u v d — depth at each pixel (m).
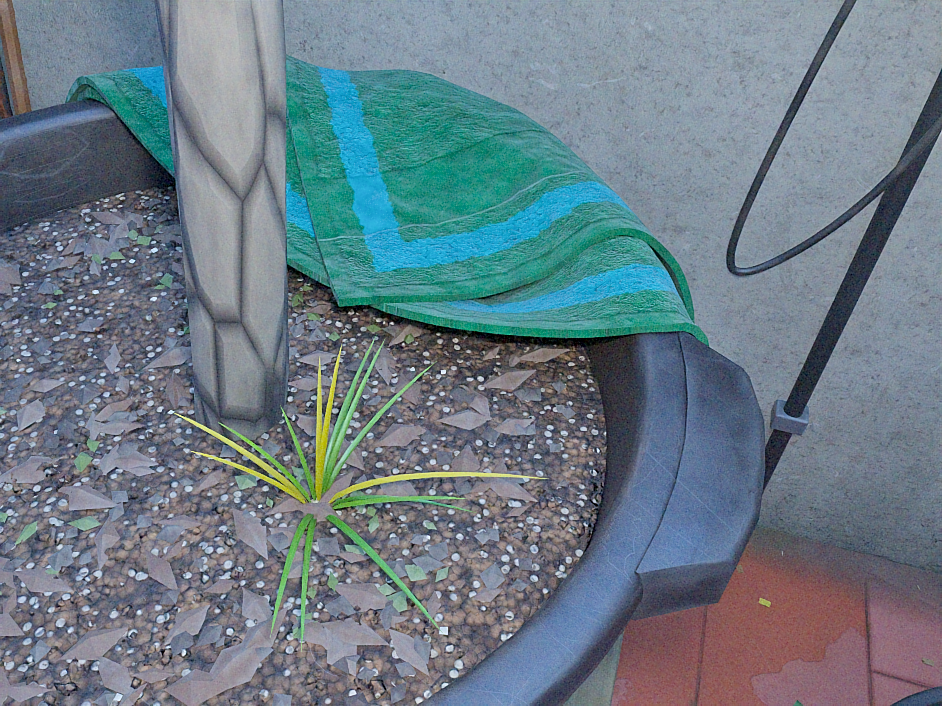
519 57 0.599
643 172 0.629
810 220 0.616
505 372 0.406
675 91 0.583
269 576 0.326
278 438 0.375
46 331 0.417
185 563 0.330
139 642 0.305
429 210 0.442
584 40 0.578
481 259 0.423
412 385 0.397
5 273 0.439
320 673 0.301
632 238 0.405
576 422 0.392
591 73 0.592
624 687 0.728
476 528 0.347
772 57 0.550
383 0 0.602
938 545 0.803
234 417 0.362
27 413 0.373
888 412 0.712
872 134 0.562
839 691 0.736
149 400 0.389
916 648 0.769
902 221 0.596
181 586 0.322
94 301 0.435
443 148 0.462
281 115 0.278
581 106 0.610
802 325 0.677
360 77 0.498
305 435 0.378
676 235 0.657
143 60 0.694
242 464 0.365
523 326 0.373
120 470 0.359
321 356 0.409
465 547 0.340
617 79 0.589
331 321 0.430
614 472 0.353
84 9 0.679
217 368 0.338
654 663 0.745
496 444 0.381
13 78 0.587
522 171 0.441
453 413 0.393
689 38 0.557
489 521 0.350
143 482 0.355
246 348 0.332
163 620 0.312
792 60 0.548
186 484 0.354
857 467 0.765
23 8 0.694
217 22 0.242
